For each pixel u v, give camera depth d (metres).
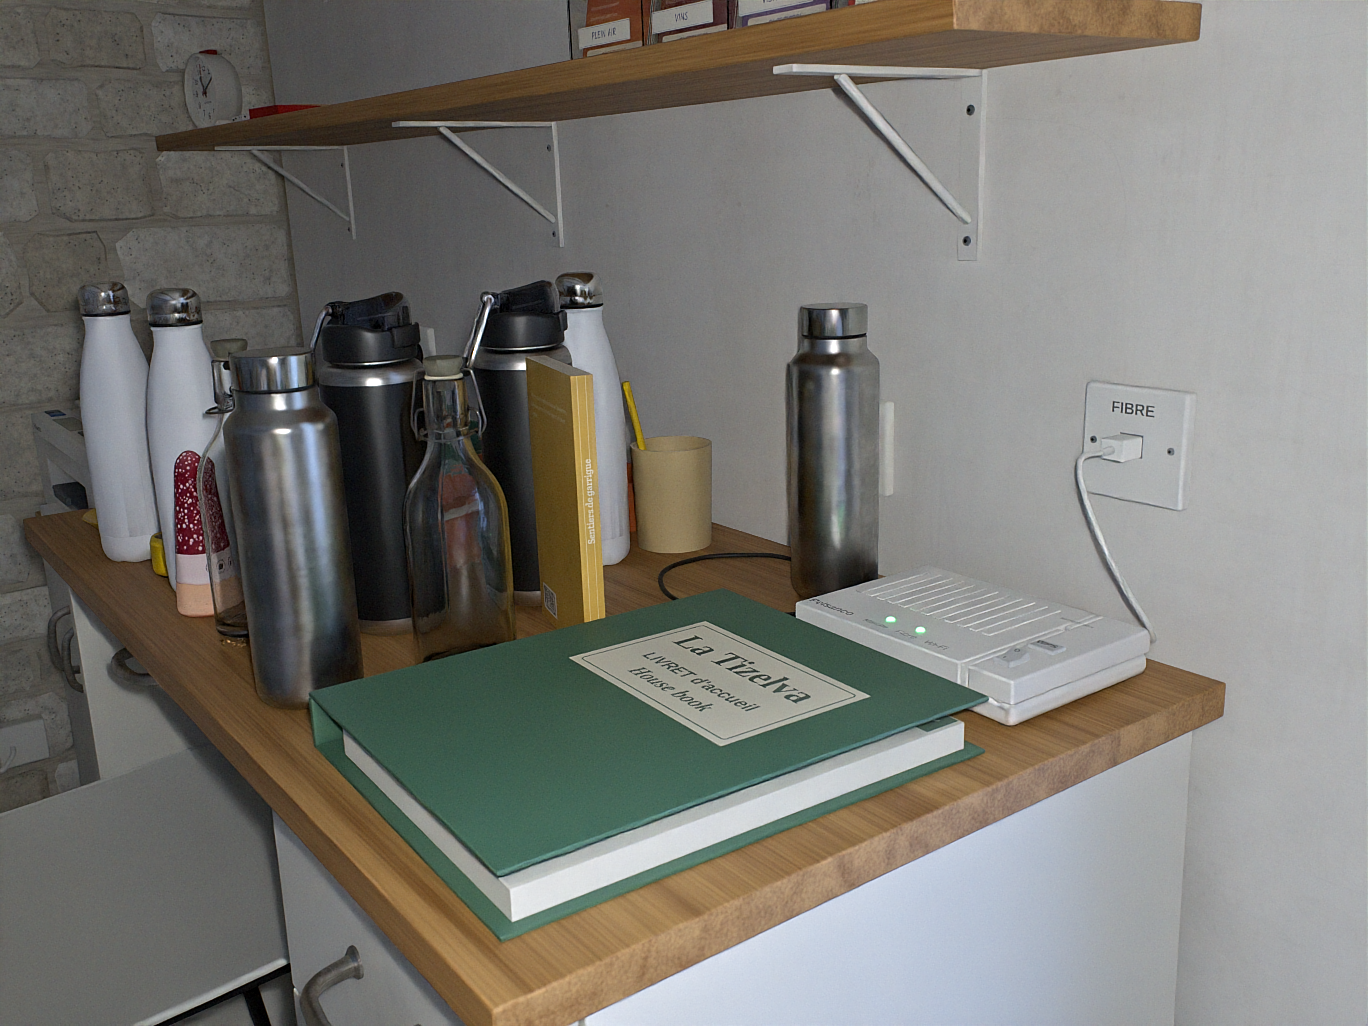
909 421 1.051
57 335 1.984
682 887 0.616
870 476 0.995
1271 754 0.838
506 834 0.597
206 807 1.339
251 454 0.794
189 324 1.048
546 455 0.946
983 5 0.673
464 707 0.746
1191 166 0.810
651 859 0.627
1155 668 0.865
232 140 1.639
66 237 1.968
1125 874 0.827
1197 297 0.822
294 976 0.906
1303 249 0.762
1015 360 0.950
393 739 0.706
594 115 1.320
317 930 0.837
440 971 0.573
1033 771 0.728
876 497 1.009
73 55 1.927
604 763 0.667
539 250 1.494
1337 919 0.823
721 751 0.676
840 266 1.085
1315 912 0.834
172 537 1.076
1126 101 0.839
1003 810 0.718
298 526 0.808
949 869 0.715
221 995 1.076
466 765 0.671
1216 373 0.821
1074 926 0.802
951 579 0.955
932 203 0.989
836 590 1.008
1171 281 0.835
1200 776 0.885
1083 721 0.786
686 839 0.638
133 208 2.015
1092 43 0.773
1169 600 0.879
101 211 1.989
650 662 0.805
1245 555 0.827
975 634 0.839
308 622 0.825
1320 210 0.750
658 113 1.257
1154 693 0.824
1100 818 0.797
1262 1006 0.879
